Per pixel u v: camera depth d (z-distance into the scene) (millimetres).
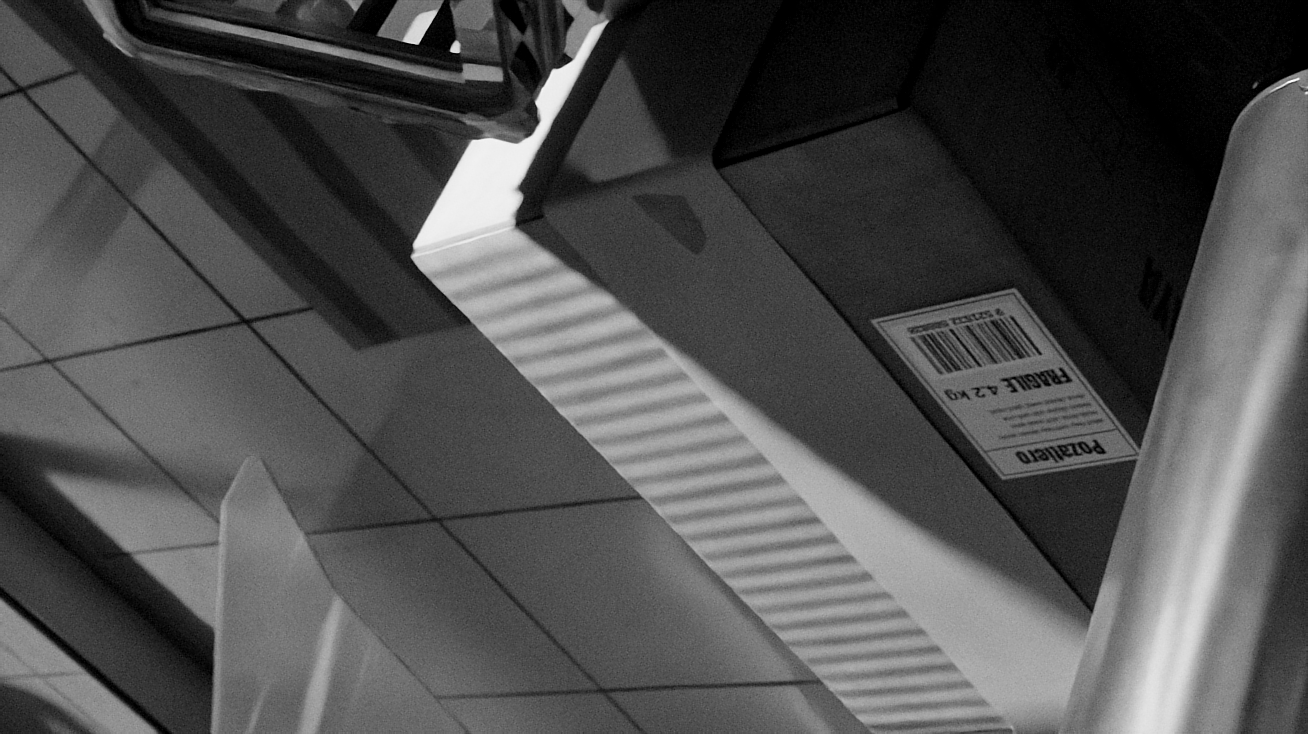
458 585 2357
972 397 480
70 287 2161
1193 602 310
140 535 2521
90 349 2239
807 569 558
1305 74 373
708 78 474
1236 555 313
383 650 180
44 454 2448
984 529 516
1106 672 313
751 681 2303
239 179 1917
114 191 2009
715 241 469
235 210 1954
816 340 483
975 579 533
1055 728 573
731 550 563
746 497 542
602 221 477
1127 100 486
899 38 439
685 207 464
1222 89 485
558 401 538
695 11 500
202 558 2512
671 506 557
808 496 530
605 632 2328
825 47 455
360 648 180
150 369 2229
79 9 1811
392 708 169
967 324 462
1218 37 475
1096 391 467
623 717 2462
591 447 2066
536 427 2072
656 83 488
